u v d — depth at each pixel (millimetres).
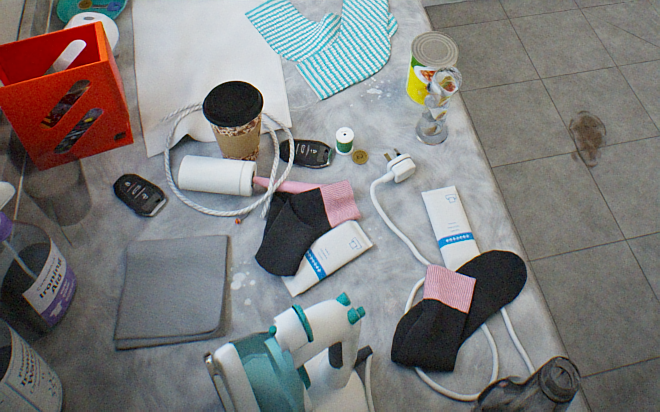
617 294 1730
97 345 770
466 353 782
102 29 877
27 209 889
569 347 1629
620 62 2327
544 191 1941
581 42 2390
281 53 1105
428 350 770
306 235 858
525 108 2161
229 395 532
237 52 1097
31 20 1060
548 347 791
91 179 925
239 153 915
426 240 882
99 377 746
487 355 781
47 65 901
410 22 1179
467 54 2322
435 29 2404
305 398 616
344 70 1084
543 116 2140
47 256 748
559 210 1899
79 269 833
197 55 1090
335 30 1138
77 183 920
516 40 2382
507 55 2327
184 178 890
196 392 740
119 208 896
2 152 883
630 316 1690
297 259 830
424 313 804
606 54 2352
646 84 2259
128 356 763
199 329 780
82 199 903
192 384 745
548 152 2041
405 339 778
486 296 822
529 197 1925
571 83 2247
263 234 878
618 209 1909
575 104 2182
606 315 1689
